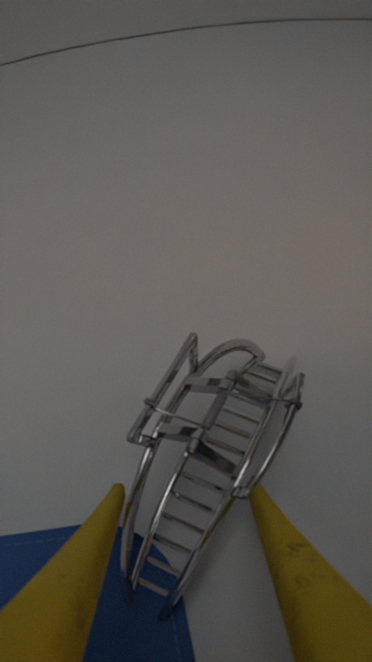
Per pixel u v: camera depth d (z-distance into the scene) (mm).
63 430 201
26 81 387
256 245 247
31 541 171
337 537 165
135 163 296
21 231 273
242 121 312
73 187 290
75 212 276
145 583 154
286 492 177
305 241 245
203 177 282
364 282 227
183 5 395
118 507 148
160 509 160
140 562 155
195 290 234
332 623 77
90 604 98
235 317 223
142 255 251
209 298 231
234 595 158
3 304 243
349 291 225
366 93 323
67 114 342
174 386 207
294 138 296
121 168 295
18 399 211
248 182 275
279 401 153
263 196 267
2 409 209
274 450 130
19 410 208
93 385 211
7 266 258
